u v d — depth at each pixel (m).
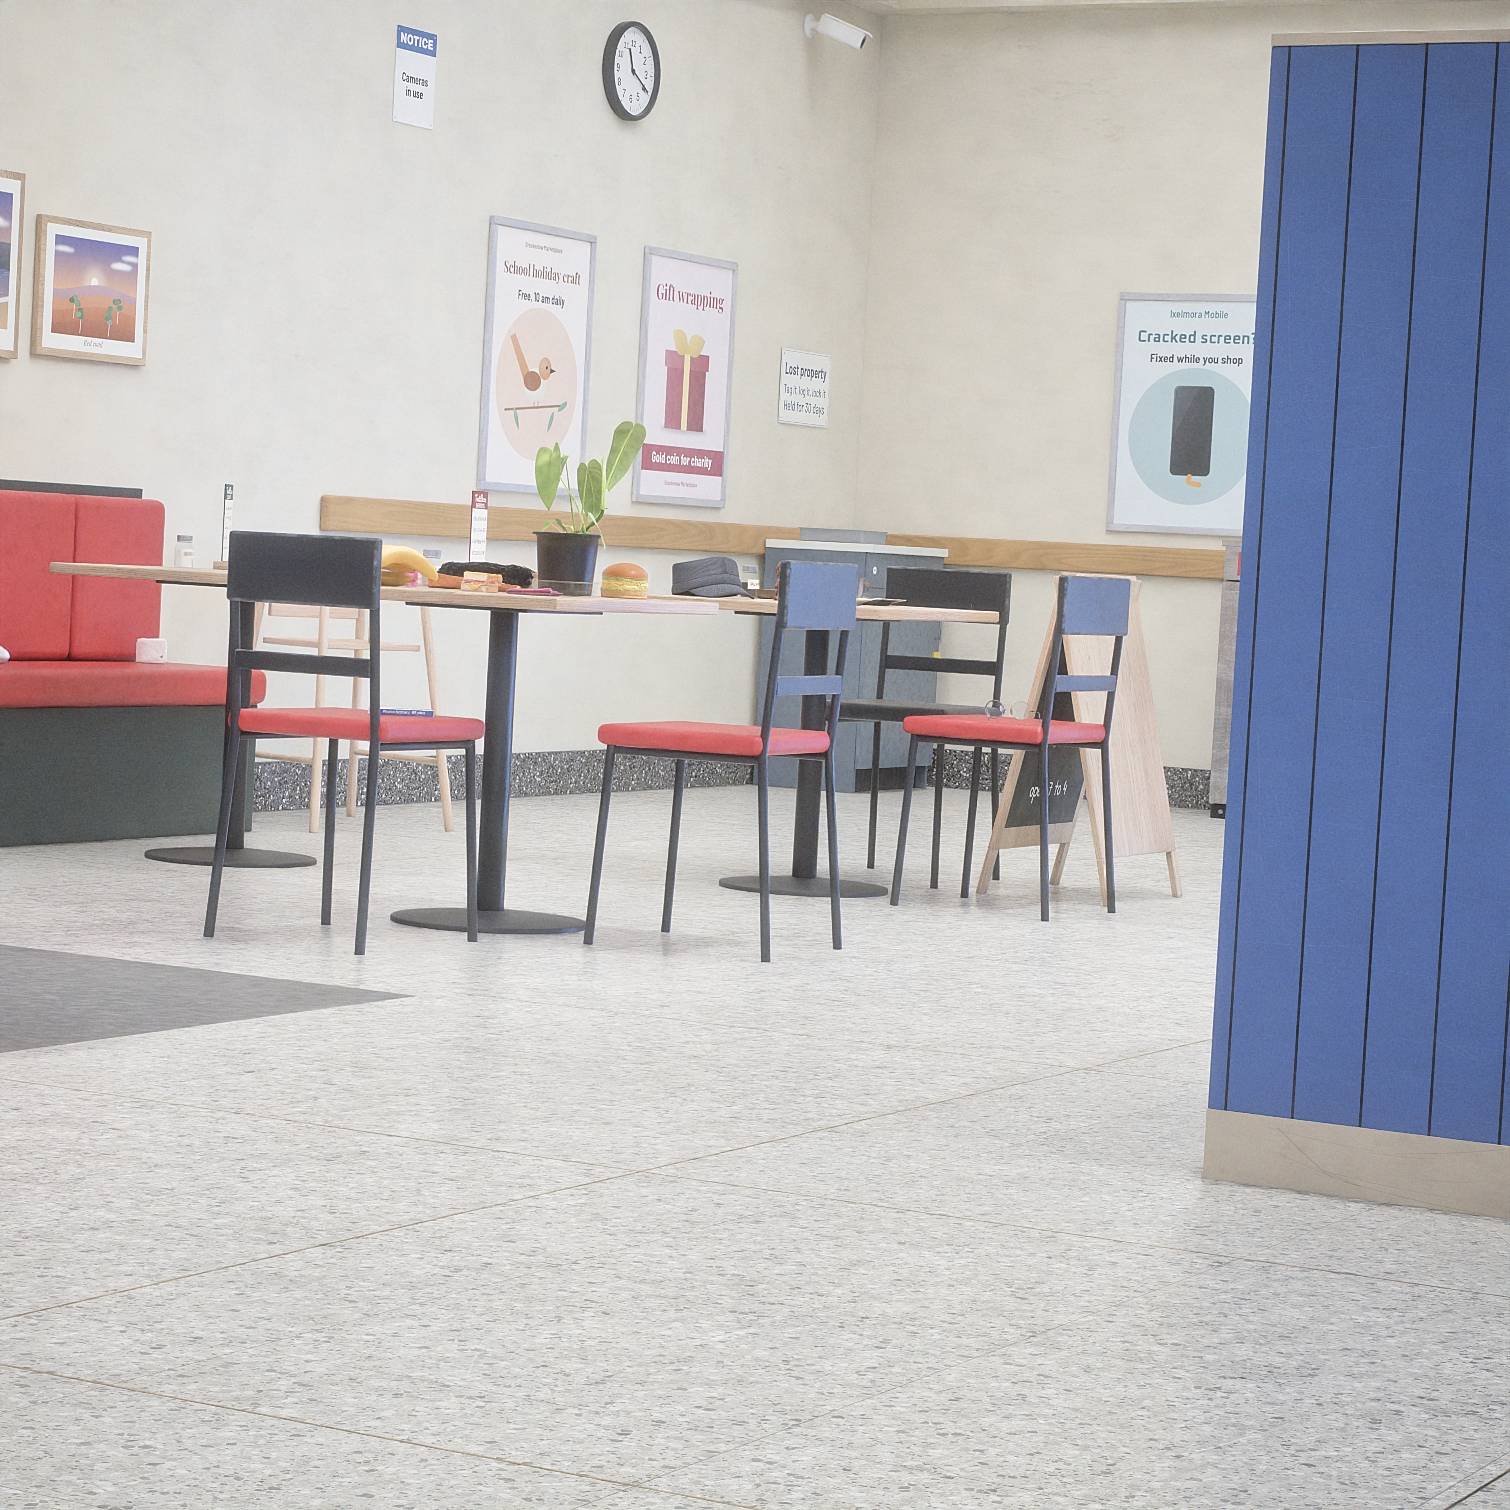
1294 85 5.252
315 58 11.385
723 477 13.746
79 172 10.452
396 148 11.795
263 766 11.381
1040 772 9.175
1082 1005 7.417
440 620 12.206
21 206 10.211
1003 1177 5.257
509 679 8.344
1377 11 13.670
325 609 10.739
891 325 14.636
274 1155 5.110
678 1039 6.563
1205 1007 7.498
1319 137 5.236
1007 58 14.378
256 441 11.262
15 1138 5.134
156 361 10.814
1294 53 5.251
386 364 11.832
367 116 11.645
